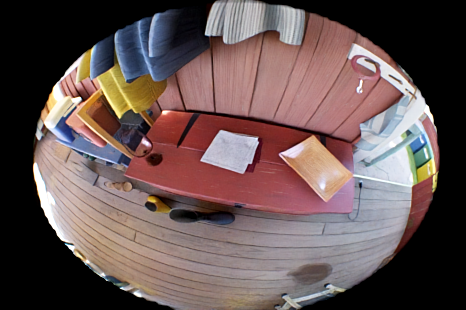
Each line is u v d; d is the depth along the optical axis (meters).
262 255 0.795
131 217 0.863
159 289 0.529
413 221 0.620
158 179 0.542
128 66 0.157
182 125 0.662
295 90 0.485
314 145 0.623
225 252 0.802
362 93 0.388
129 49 0.124
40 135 1.088
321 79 0.406
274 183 0.556
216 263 0.753
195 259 0.759
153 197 0.923
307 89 0.474
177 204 0.945
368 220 0.889
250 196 0.530
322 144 0.647
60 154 1.033
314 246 0.817
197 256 0.773
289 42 0.139
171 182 0.540
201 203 0.960
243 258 0.782
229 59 0.407
